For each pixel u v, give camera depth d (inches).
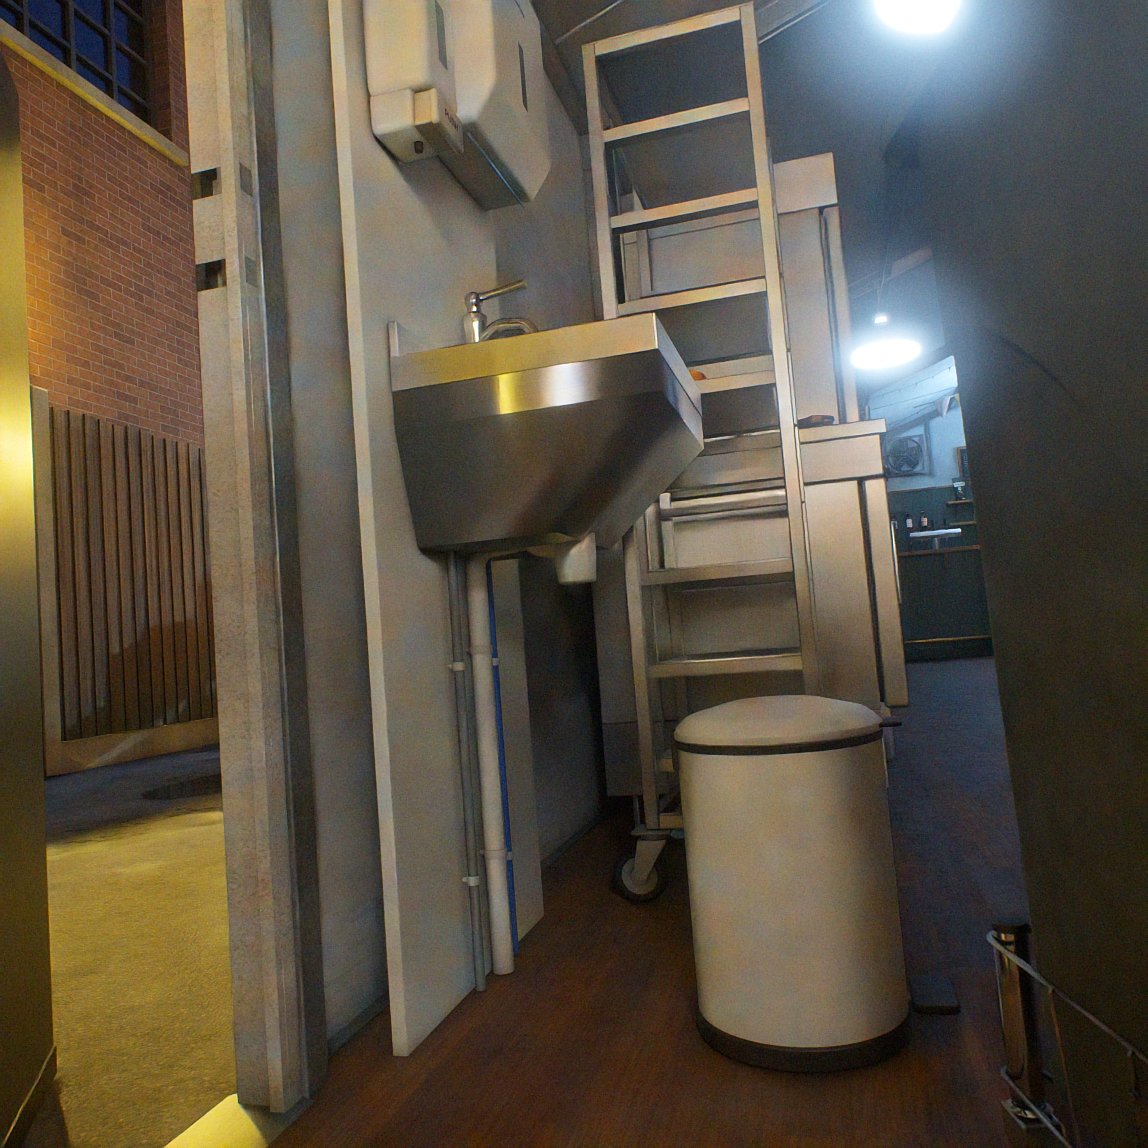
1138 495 19.17
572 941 57.50
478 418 46.63
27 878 40.70
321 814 46.34
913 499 442.28
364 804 50.71
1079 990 23.93
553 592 89.70
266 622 40.26
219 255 41.64
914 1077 37.37
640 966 52.26
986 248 24.52
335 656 49.06
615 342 44.78
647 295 82.74
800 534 62.74
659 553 85.84
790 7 113.63
